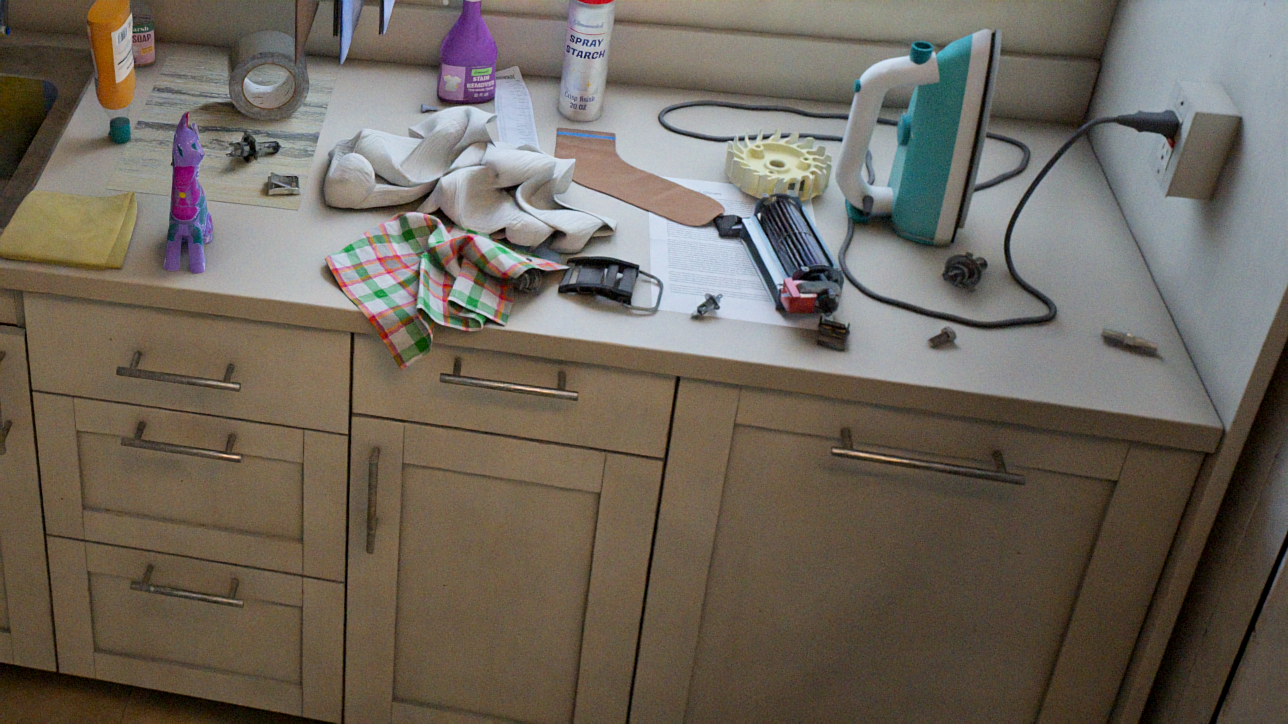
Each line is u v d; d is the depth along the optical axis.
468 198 2.188
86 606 2.466
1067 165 2.270
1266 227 1.786
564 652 2.291
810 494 2.049
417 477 2.189
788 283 1.972
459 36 2.393
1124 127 2.201
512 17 2.469
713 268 2.092
